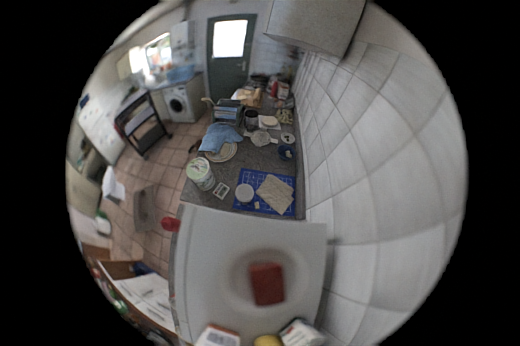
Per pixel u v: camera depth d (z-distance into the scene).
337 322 0.089
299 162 0.640
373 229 0.158
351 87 0.248
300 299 0.152
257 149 0.707
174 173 1.422
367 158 0.212
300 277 0.183
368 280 0.109
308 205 0.489
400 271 0.054
